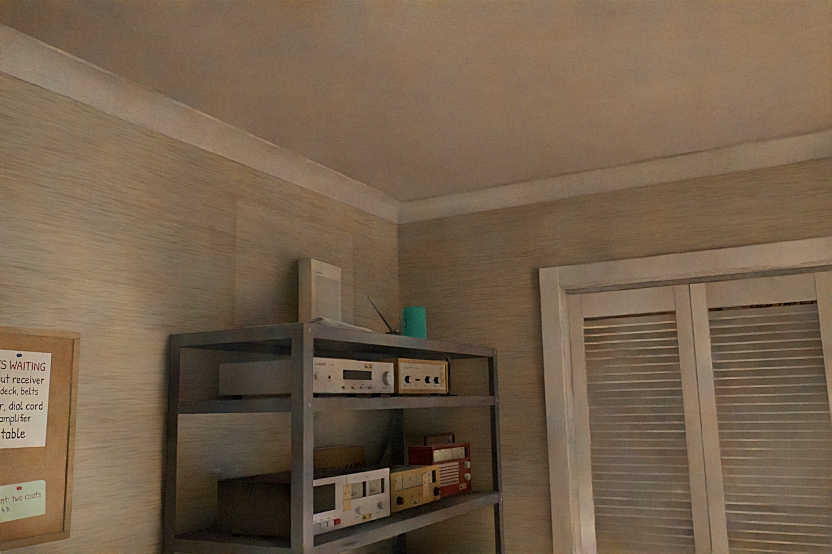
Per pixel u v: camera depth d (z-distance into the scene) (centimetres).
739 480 252.7
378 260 308.9
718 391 259.8
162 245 208.4
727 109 223.9
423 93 207.1
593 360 283.0
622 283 278.0
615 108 221.1
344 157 259.2
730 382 258.3
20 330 167.4
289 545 180.8
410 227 322.2
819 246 243.9
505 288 297.1
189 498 207.7
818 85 208.0
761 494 248.2
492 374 286.5
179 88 200.1
